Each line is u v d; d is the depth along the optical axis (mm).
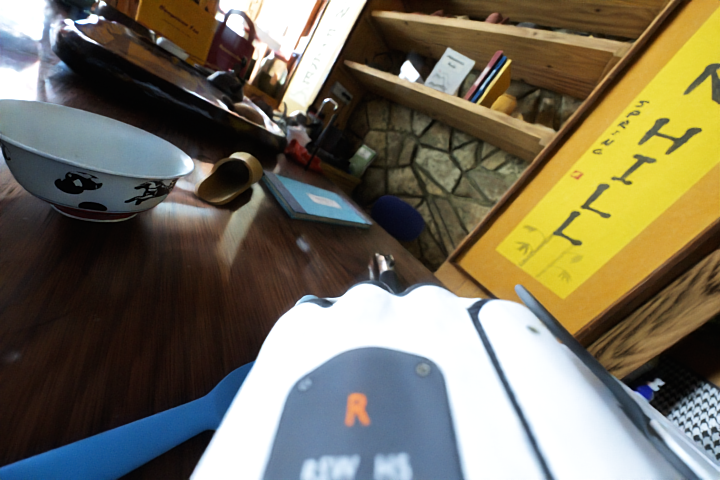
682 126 487
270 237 221
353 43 1242
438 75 970
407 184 1241
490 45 864
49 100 188
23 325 75
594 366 53
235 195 231
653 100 519
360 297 60
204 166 263
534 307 57
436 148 1180
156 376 86
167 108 302
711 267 447
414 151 1257
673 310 473
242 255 176
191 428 72
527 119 927
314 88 1355
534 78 874
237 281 152
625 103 548
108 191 108
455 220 1072
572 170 602
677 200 483
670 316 475
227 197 223
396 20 1088
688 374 528
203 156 280
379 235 460
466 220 1045
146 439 65
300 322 56
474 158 1050
